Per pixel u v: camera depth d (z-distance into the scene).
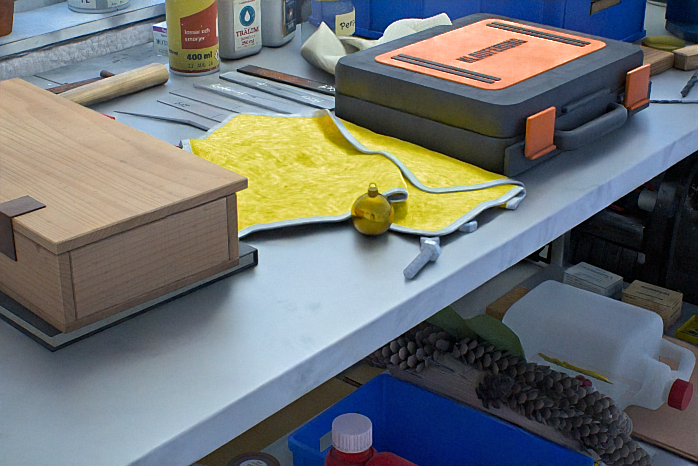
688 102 1.439
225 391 0.862
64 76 1.981
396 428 1.734
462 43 1.369
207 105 1.425
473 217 1.113
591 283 2.235
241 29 1.576
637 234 2.324
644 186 2.404
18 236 0.912
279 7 1.617
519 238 1.108
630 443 1.593
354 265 1.044
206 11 1.498
